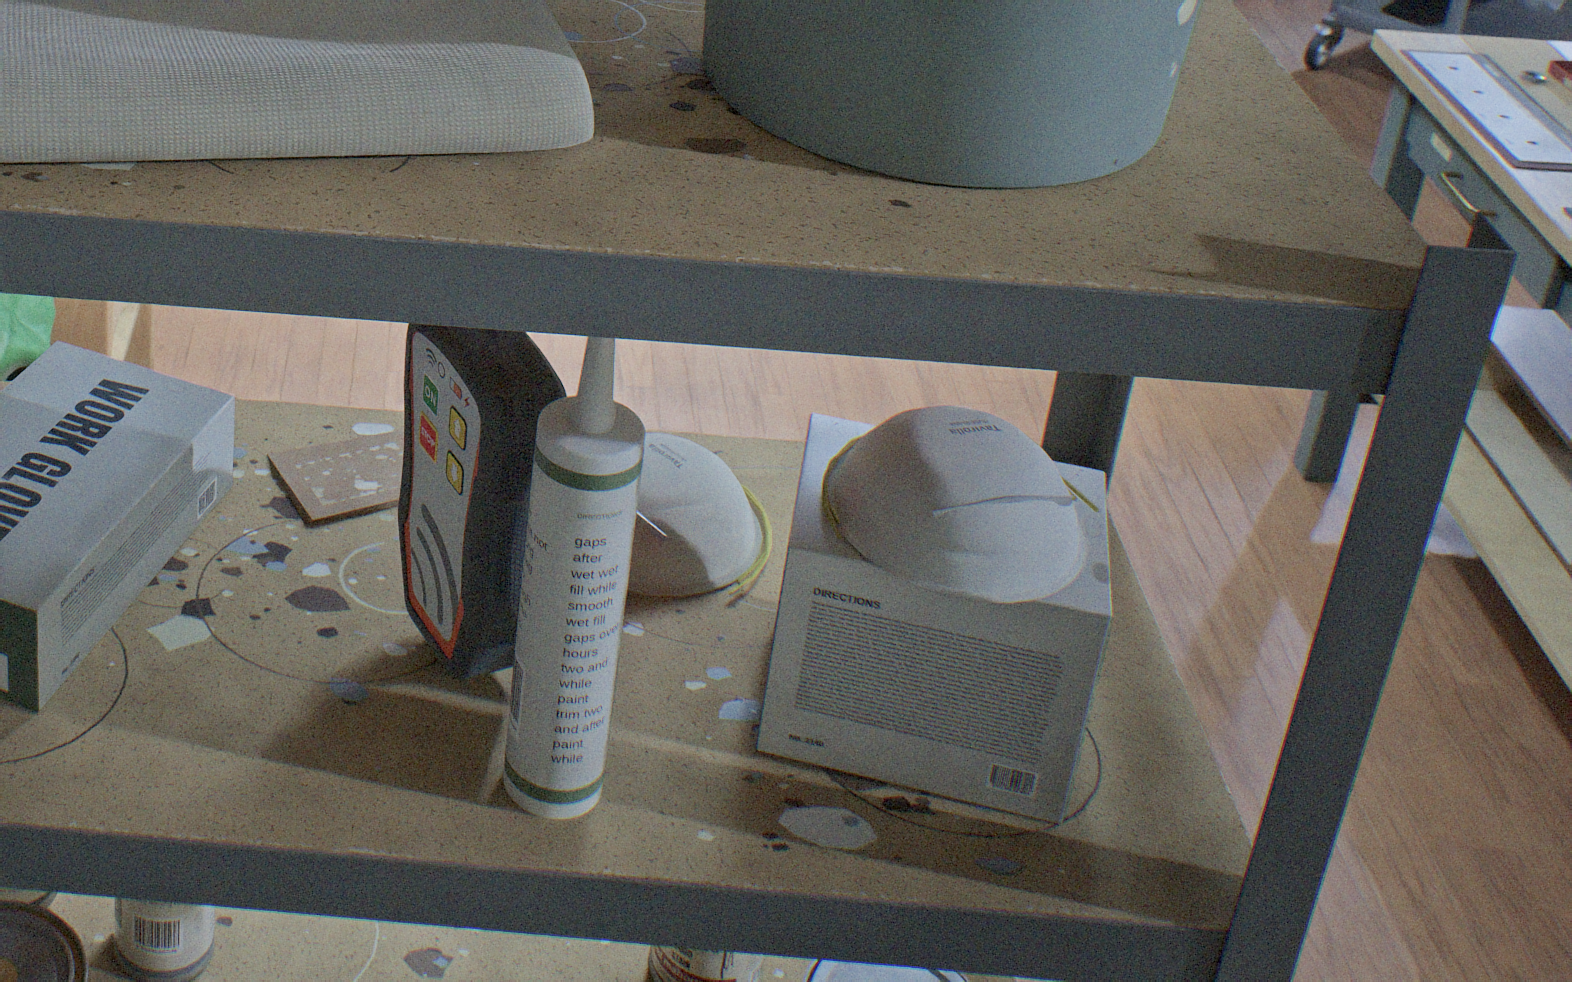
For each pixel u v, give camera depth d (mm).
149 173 904
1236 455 3451
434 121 908
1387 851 2671
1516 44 3145
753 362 3648
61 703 1084
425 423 1079
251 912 1415
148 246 874
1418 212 4248
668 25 1069
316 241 867
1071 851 1019
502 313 874
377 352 3631
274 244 869
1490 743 2858
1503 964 2514
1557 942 2548
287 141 902
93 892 1022
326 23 994
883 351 868
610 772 1055
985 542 988
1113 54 896
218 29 980
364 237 865
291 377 3551
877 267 855
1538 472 3064
